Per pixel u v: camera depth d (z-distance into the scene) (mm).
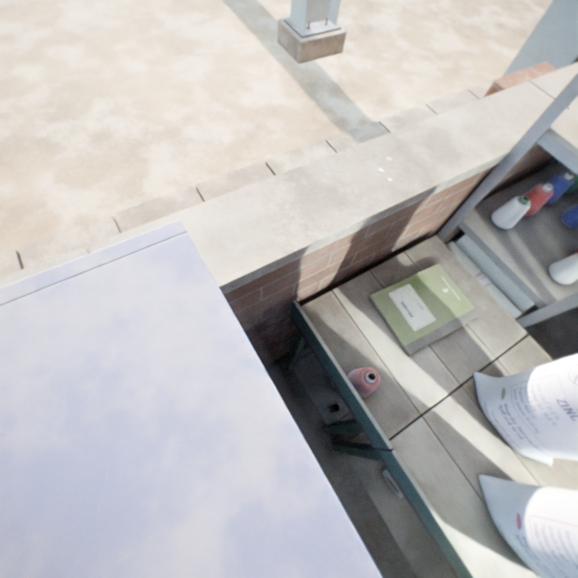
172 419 295
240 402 307
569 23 1472
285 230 720
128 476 272
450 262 1195
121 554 249
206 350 327
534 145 1004
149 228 691
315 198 771
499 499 805
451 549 733
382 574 1435
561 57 1548
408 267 1168
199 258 375
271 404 309
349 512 1530
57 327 324
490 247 1129
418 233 1188
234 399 308
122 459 278
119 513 260
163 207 2194
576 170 811
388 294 1088
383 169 838
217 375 317
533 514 698
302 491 278
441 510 830
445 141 912
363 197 786
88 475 270
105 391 301
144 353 320
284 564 255
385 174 830
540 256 1130
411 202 835
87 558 246
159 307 344
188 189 2286
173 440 288
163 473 276
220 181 2347
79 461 274
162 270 364
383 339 1031
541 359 1048
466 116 976
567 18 1470
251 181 2373
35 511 256
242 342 334
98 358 314
